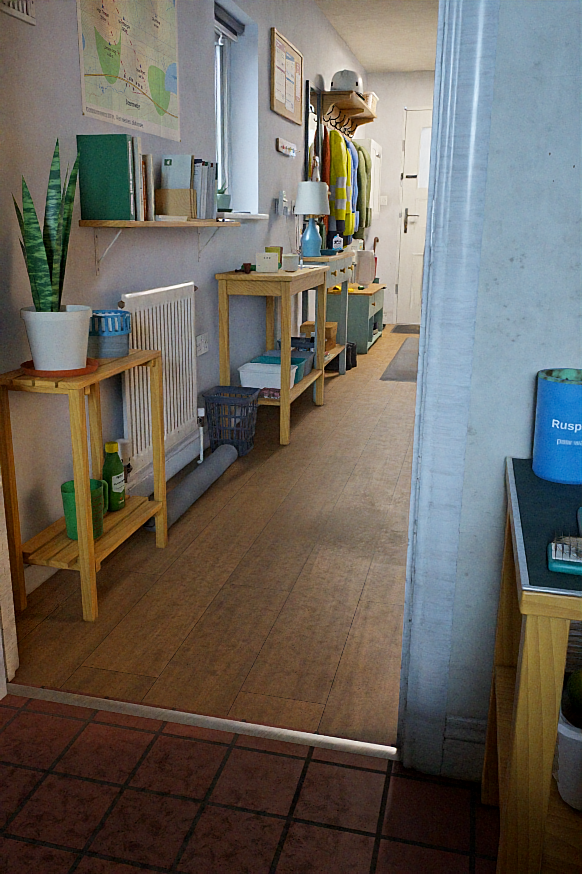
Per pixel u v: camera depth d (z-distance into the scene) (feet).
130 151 7.031
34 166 6.434
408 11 16.599
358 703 5.254
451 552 4.191
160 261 9.144
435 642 4.353
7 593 5.415
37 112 6.419
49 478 7.037
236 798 4.376
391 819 4.234
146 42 8.330
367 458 10.741
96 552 6.388
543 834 2.781
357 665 5.706
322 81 17.236
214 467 9.647
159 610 6.478
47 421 6.931
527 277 3.787
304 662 5.737
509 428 4.000
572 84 3.525
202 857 3.967
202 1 9.841
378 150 22.676
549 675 2.614
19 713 5.107
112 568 7.250
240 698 5.295
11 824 4.169
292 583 6.992
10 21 5.970
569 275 3.738
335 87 17.077
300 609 6.524
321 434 11.935
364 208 20.387
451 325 3.882
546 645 2.589
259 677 5.542
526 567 2.678
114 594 6.746
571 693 3.663
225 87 12.376
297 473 10.064
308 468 10.274
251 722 5.042
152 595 6.736
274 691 5.378
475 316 3.846
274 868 3.904
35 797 4.366
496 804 4.327
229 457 10.182
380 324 22.160
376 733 4.947
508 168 3.681
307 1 15.316
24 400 6.545
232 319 12.057
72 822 4.188
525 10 3.494
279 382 11.710
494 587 4.245
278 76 13.419
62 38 6.708
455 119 3.650
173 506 8.295
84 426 5.890
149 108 8.527
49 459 7.013
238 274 10.813
